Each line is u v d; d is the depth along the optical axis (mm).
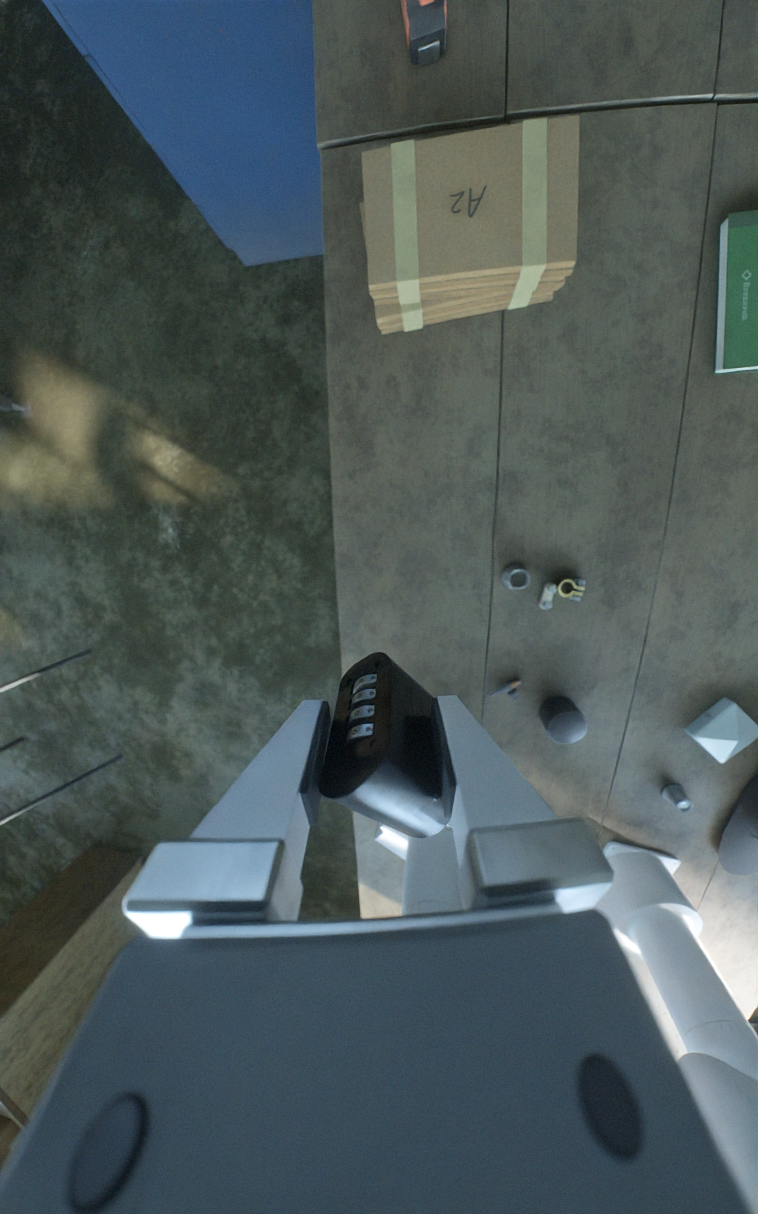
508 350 306
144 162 950
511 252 238
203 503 1222
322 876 1667
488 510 347
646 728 384
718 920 449
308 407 1088
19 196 1019
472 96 256
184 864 51
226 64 513
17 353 1168
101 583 1380
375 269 253
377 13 248
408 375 324
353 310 314
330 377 333
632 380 297
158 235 1003
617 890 397
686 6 221
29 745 1744
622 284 279
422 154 228
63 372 1164
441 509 353
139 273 1041
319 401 1078
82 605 1426
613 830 428
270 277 998
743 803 385
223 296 1029
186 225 985
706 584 334
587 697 384
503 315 300
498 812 63
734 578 329
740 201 250
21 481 1309
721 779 388
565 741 362
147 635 1414
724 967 473
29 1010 1221
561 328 295
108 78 519
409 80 258
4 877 2217
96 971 1523
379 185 237
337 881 1662
